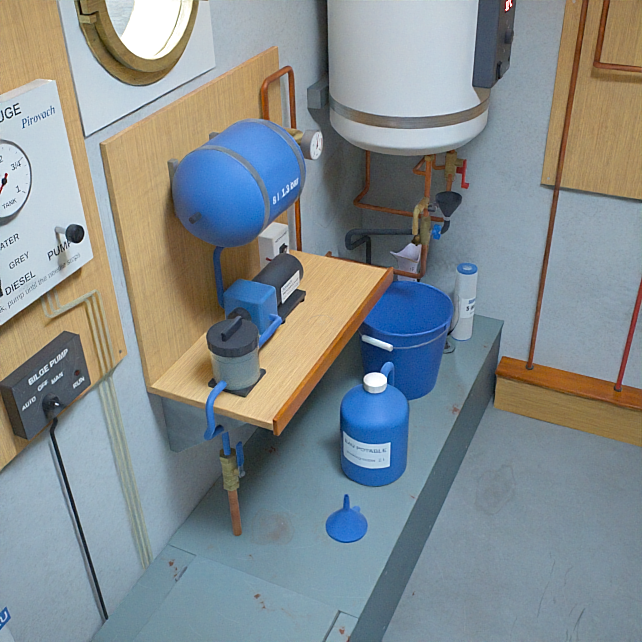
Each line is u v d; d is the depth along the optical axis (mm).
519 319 2555
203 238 1498
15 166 1108
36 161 1158
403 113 1860
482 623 1998
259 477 2025
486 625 1993
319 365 1671
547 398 2561
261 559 1812
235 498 1801
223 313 1855
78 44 1242
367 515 1912
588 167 2180
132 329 1562
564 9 2010
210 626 1659
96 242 1374
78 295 1362
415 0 1715
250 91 1740
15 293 1179
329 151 2245
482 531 2242
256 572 1782
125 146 1391
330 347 1719
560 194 2274
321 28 2025
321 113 2139
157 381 1655
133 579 1780
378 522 1893
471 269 2365
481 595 2067
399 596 2042
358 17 1784
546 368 2590
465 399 2259
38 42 1153
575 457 2474
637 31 1948
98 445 1544
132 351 1579
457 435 2286
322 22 2022
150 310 1576
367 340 2137
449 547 2199
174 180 1495
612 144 2119
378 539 1851
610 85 2042
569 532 2231
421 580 2111
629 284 2329
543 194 2297
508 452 2500
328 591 1736
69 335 1331
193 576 1765
